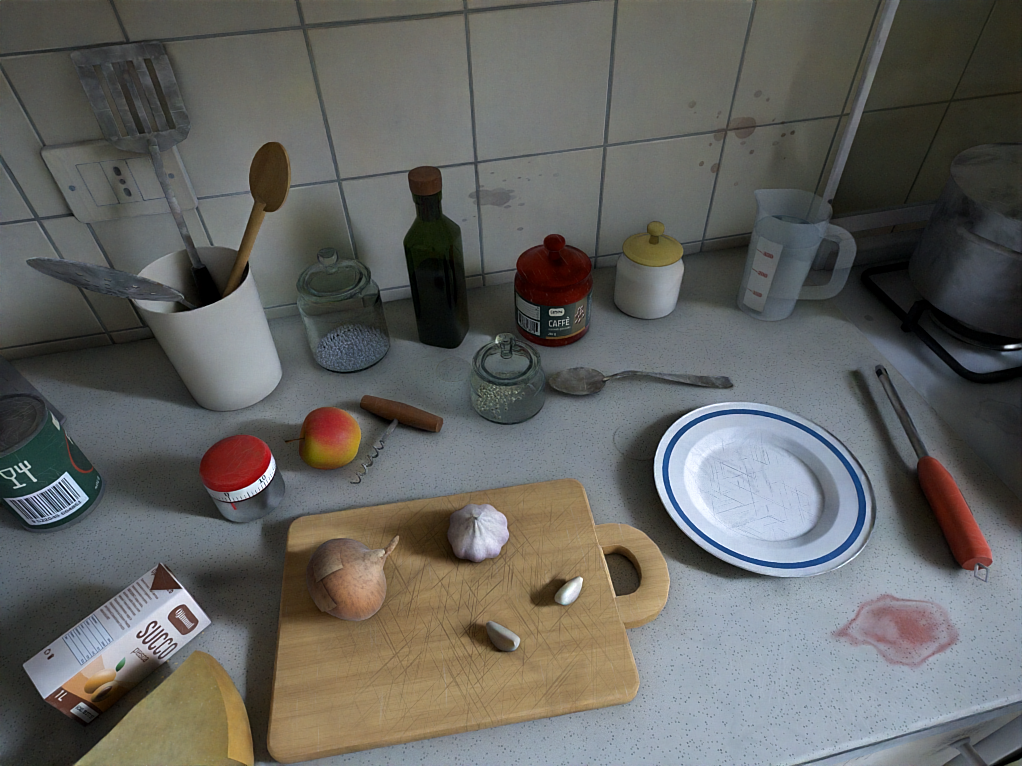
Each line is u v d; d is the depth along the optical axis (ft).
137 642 1.555
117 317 2.498
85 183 2.107
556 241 2.293
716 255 2.896
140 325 2.544
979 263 2.233
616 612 1.682
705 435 2.106
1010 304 2.233
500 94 2.240
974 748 2.356
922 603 1.735
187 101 2.034
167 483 2.074
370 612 1.590
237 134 2.135
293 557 1.817
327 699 1.546
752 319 2.579
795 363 2.396
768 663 1.633
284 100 2.096
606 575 1.756
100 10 1.824
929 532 1.886
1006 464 2.099
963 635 1.672
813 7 2.278
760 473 2.030
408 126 2.245
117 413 2.296
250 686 1.623
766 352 2.442
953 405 2.285
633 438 2.161
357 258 2.561
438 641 1.639
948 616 1.708
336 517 1.907
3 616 1.769
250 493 1.877
